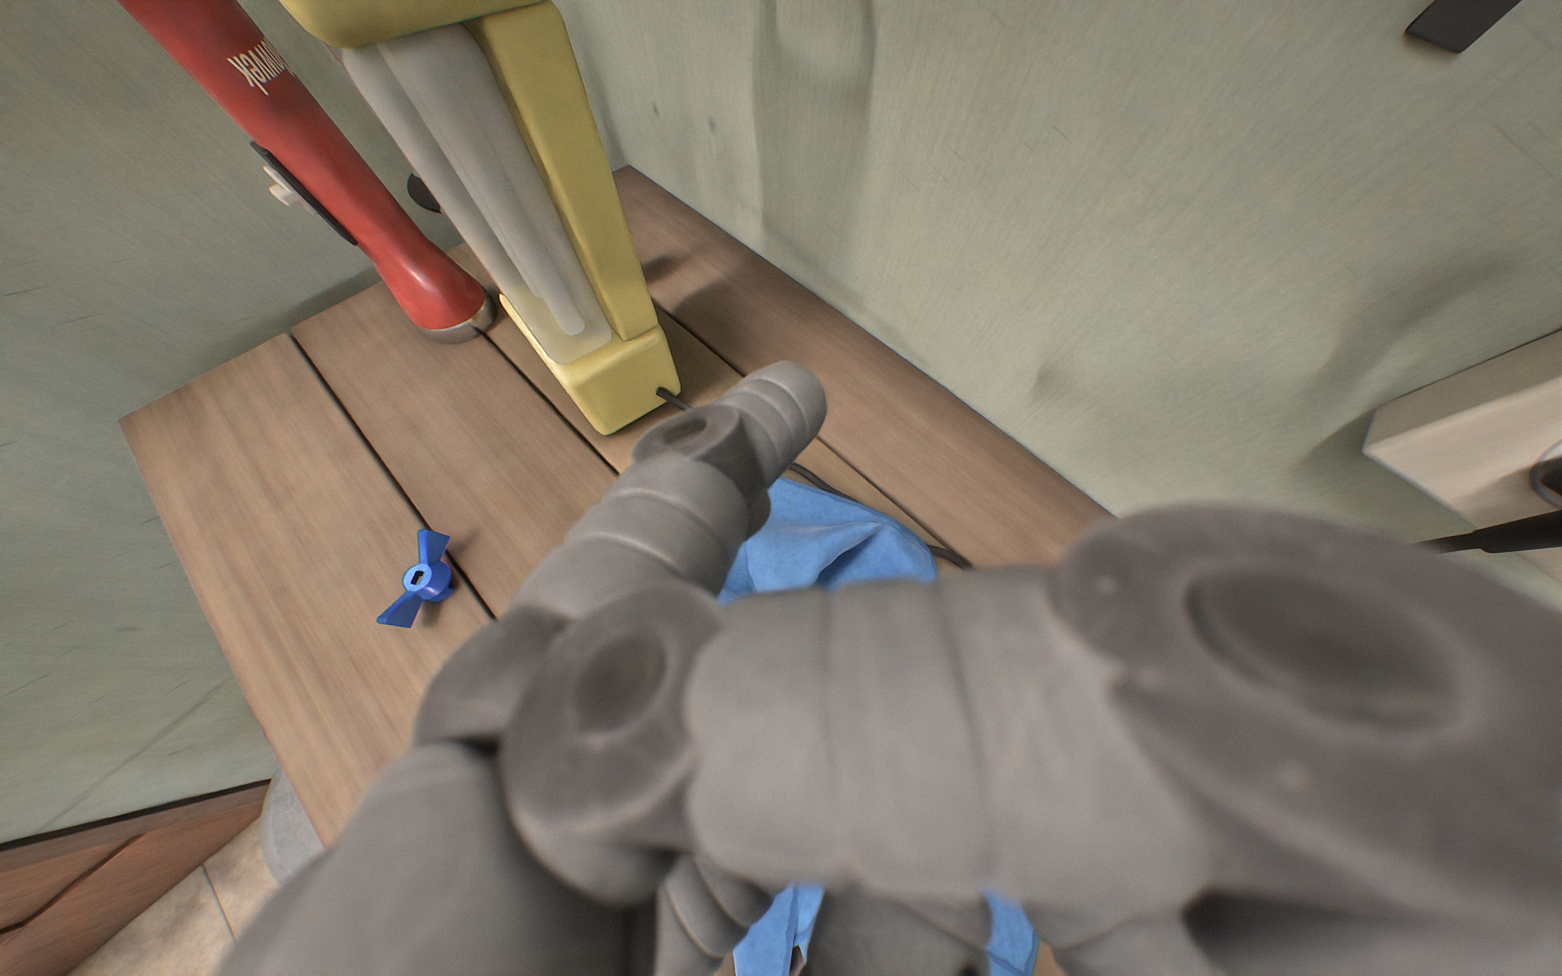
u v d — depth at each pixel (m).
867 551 0.229
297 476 0.232
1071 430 0.238
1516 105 0.089
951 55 0.159
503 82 0.111
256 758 0.603
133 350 0.263
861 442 0.261
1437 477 0.121
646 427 0.257
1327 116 0.109
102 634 0.355
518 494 0.235
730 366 0.285
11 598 0.295
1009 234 0.190
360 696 0.191
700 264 0.317
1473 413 0.108
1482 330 0.113
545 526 0.229
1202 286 0.153
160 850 0.670
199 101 0.220
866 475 0.253
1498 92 0.090
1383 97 0.101
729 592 0.205
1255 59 0.111
